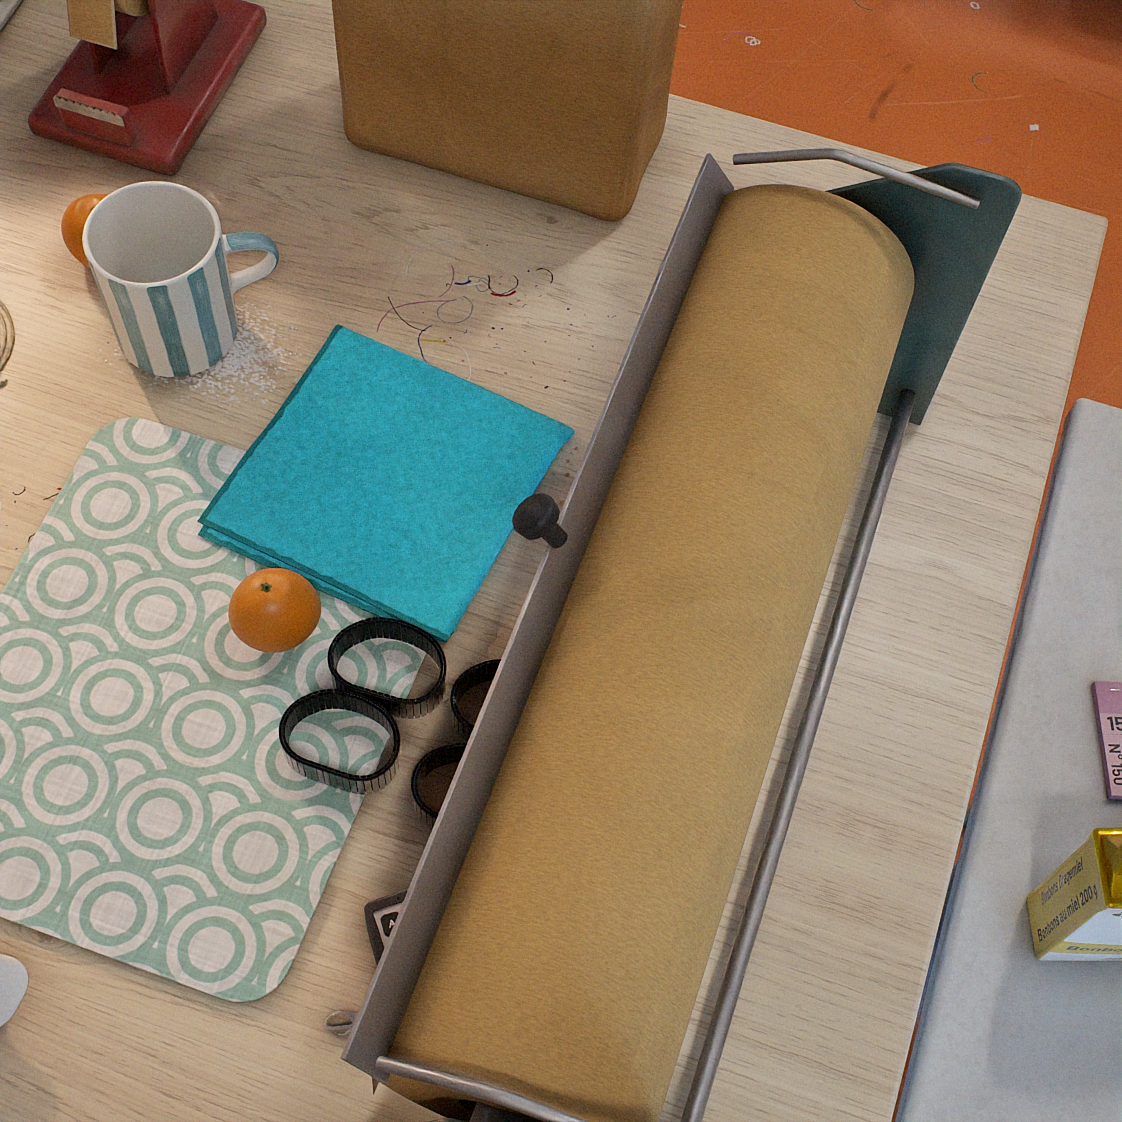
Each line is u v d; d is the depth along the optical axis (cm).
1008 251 112.0
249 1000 86.1
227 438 102.6
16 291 107.3
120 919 87.6
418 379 104.5
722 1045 82.9
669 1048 70.1
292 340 106.3
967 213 87.6
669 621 75.5
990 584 99.7
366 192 112.3
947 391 106.3
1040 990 104.5
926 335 97.2
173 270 105.9
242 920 87.9
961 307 94.1
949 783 93.6
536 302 108.4
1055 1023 103.5
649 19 95.5
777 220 87.1
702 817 72.7
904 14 247.6
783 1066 85.8
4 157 112.5
